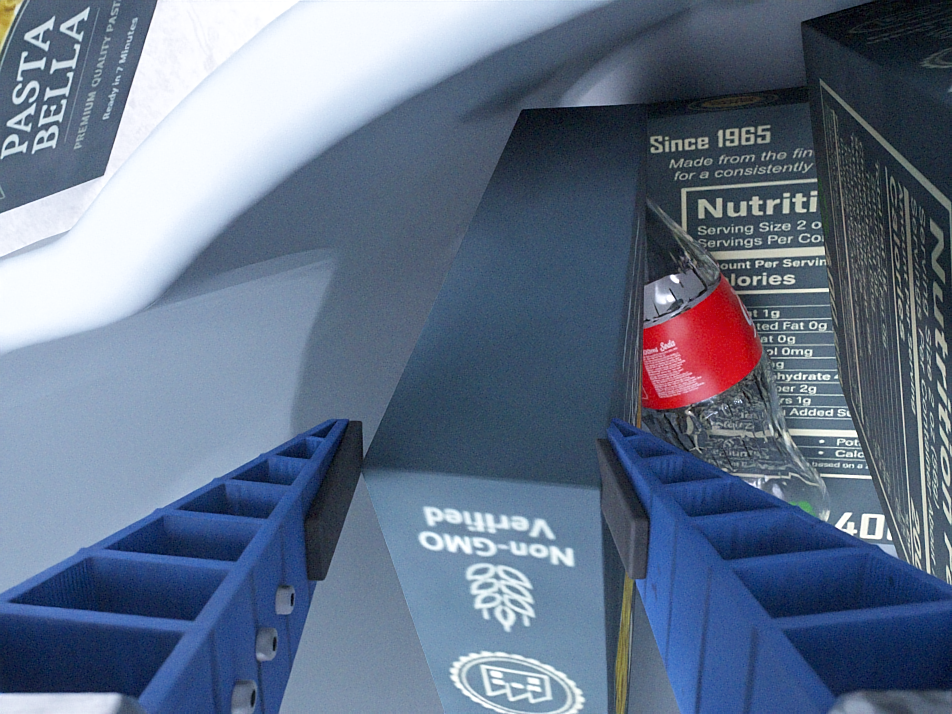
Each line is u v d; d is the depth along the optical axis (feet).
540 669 0.428
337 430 0.337
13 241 1.427
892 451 0.590
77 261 0.248
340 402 0.710
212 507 0.259
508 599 0.386
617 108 0.637
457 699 0.481
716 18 0.900
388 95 0.195
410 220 0.650
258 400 0.556
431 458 0.339
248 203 0.227
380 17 0.181
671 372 0.807
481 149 0.712
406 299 0.804
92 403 0.394
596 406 0.351
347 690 0.718
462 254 0.480
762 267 0.890
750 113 0.815
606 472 0.306
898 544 0.635
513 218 0.508
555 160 0.572
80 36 1.005
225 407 0.520
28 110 1.008
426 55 0.184
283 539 0.230
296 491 0.255
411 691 0.786
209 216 0.227
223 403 0.515
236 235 0.264
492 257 0.471
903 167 0.404
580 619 0.382
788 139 0.816
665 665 0.240
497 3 0.173
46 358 0.339
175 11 1.108
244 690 0.180
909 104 0.371
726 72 0.925
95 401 0.395
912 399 0.477
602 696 0.431
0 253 1.452
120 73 1.140
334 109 0.198
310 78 0.194
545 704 0.456
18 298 0.265
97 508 0.453
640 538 0.260
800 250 0.868
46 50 0.965
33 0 0.890
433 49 0.183
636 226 0.528
